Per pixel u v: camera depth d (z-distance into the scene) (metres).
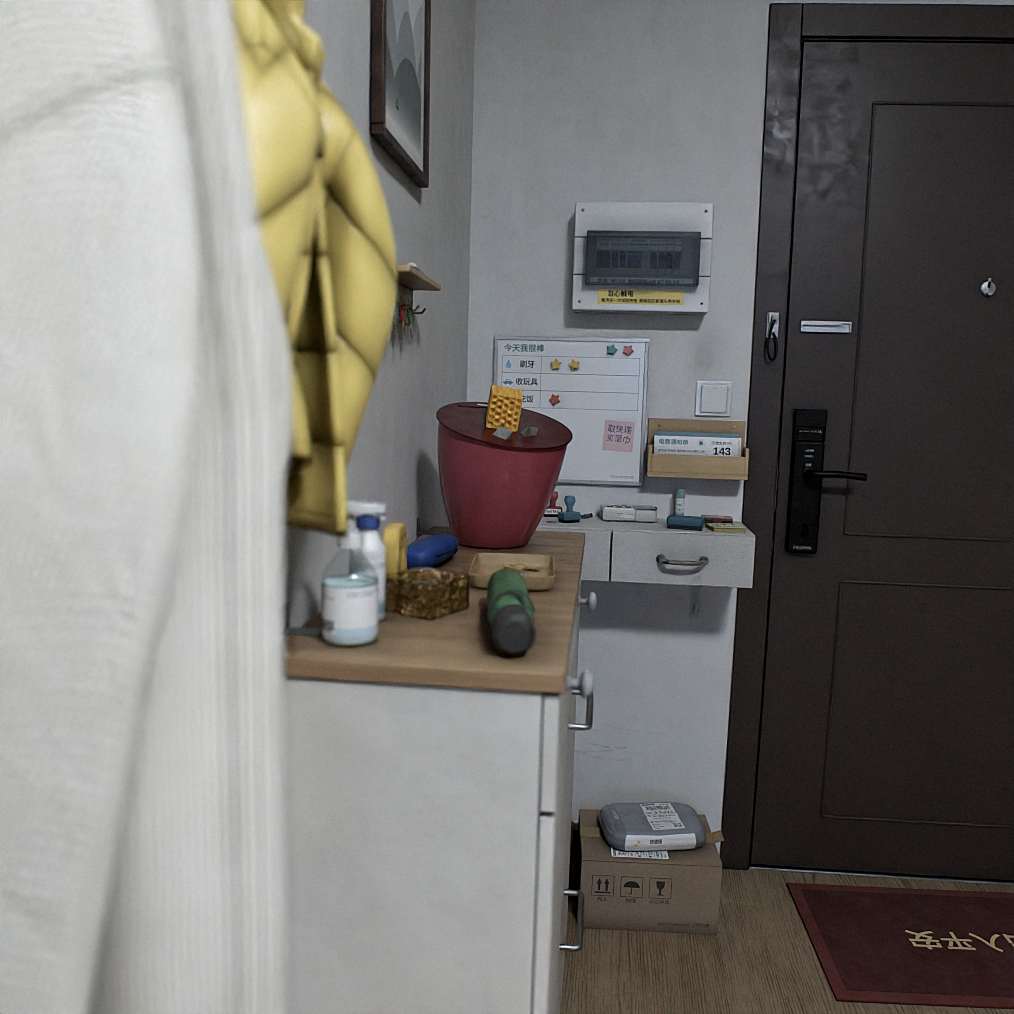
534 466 1.466
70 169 0.385
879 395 2.128
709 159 2.103
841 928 2.035
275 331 0.522
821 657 2.222
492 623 0.955
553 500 2.185
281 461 0.479
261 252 0.461
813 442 2.135
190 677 0.457
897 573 2.176
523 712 0.875
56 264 0.385
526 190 2.158
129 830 0.437
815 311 2.120
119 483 0.392
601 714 2.302
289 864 0.924
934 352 2.102
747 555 1.973
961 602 2.168
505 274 2.188
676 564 1.949
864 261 2.090
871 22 2.014
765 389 2.144
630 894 2.016
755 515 2.184
